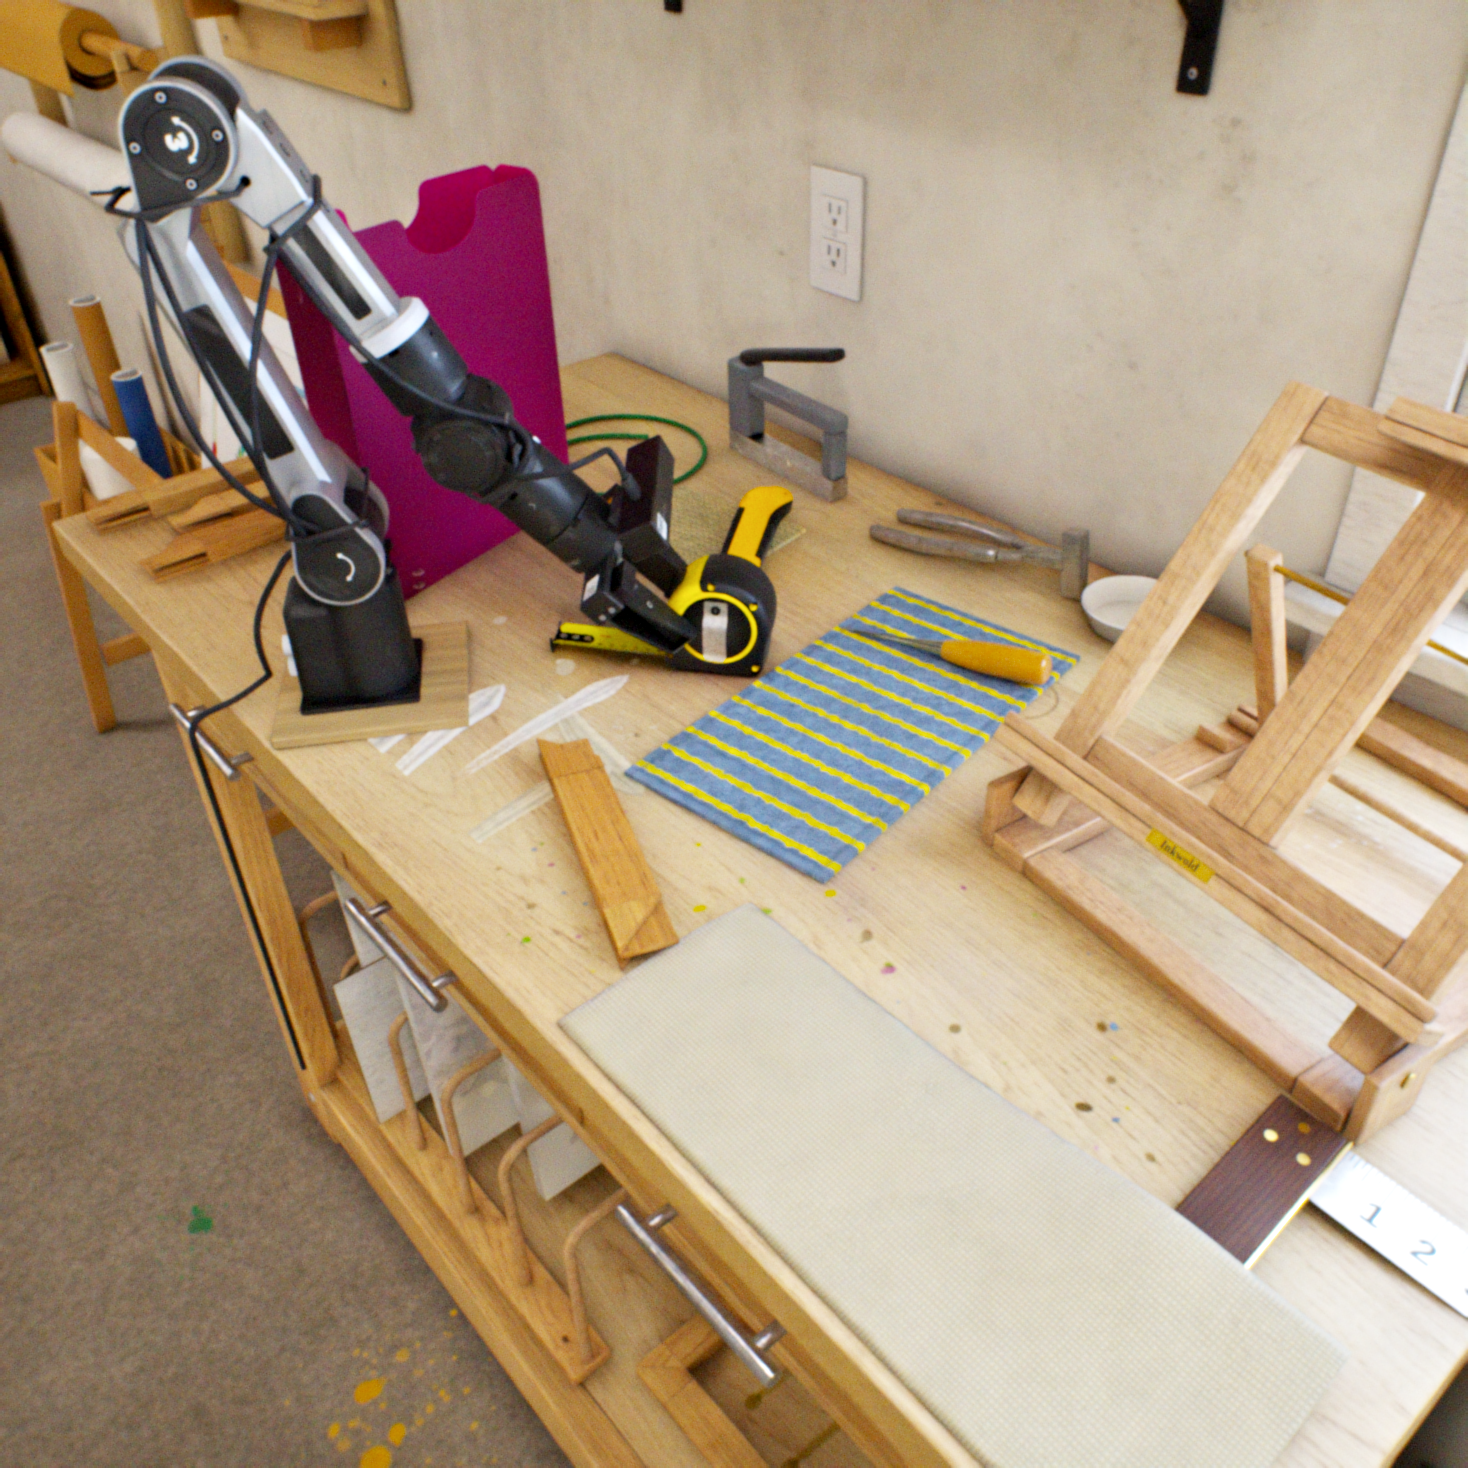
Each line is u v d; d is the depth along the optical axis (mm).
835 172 1228
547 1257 1493
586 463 901
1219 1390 570
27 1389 1509
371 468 1069
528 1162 1596
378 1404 1484
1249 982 772
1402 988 637
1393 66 836
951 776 935
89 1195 1712
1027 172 1073
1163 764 915
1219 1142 684
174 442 3180
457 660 1054
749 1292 778
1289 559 1032
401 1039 1598
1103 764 818
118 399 2979
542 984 783
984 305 1162
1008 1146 671
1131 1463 553
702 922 822
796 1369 770
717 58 1293
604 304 1614
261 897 1499
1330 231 906
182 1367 1524
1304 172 904
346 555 924
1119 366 1080
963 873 853
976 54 1065
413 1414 1474
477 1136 1582
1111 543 1160
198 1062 1885
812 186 1257
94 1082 1860
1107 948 797
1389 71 839
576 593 1156
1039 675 995
